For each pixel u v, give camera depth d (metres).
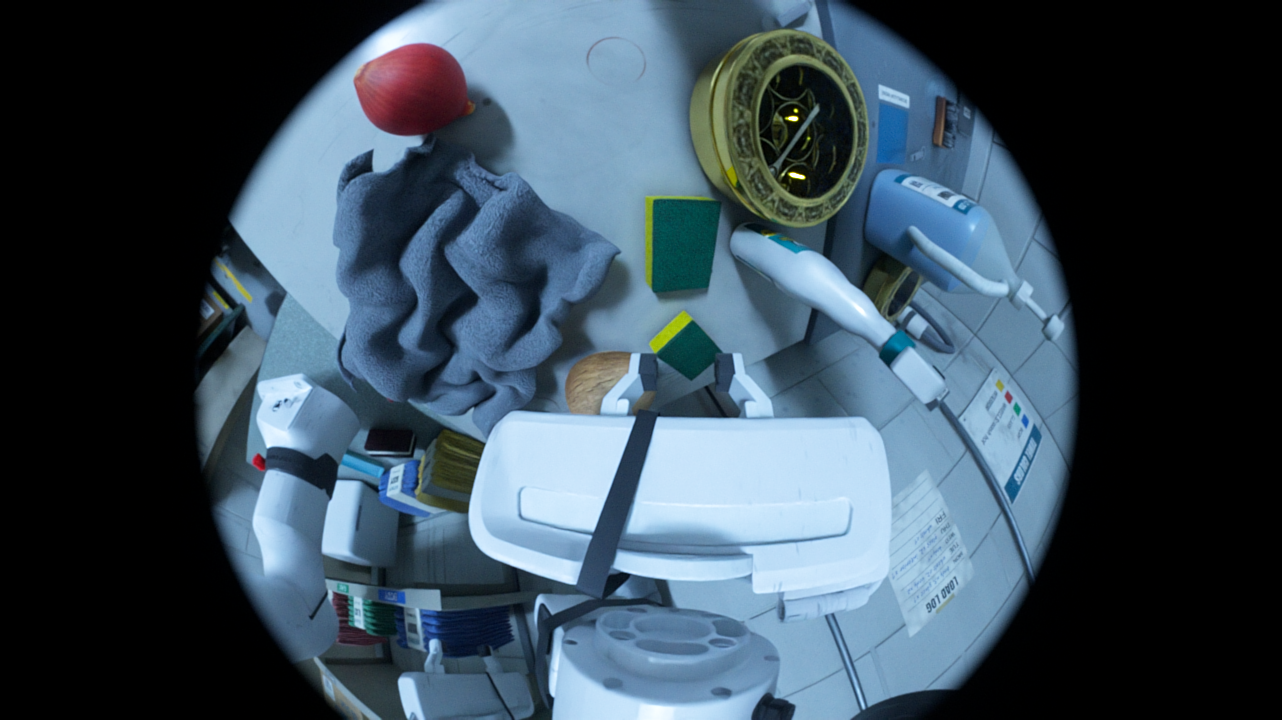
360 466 0.439
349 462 0.411
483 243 0.141
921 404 0.392
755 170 0.147
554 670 0.057
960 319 0.422
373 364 0.154
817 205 0.178
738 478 0.090
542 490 0.101
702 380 0.469
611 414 0.123
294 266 0.094
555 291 0.229
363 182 0.069
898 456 0.367
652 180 0.193
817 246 0.295
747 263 0.252
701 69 0.108
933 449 0.330
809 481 0.083
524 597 0.356
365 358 0.147
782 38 0.052
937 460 0.314
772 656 0.051
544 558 0.073
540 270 0.213
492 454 0.107
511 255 0.168
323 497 0.163
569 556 0.074
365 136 0.066
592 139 0.151
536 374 0.301
